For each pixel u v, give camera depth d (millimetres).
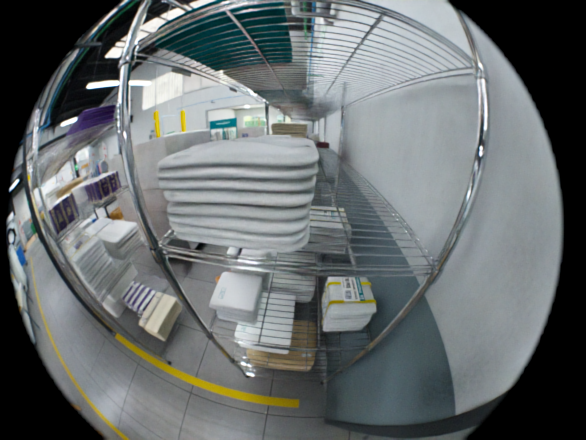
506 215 101
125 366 728
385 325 459
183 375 885
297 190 234
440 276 265
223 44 199
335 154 1335
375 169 670
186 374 900
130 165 199
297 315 1502
